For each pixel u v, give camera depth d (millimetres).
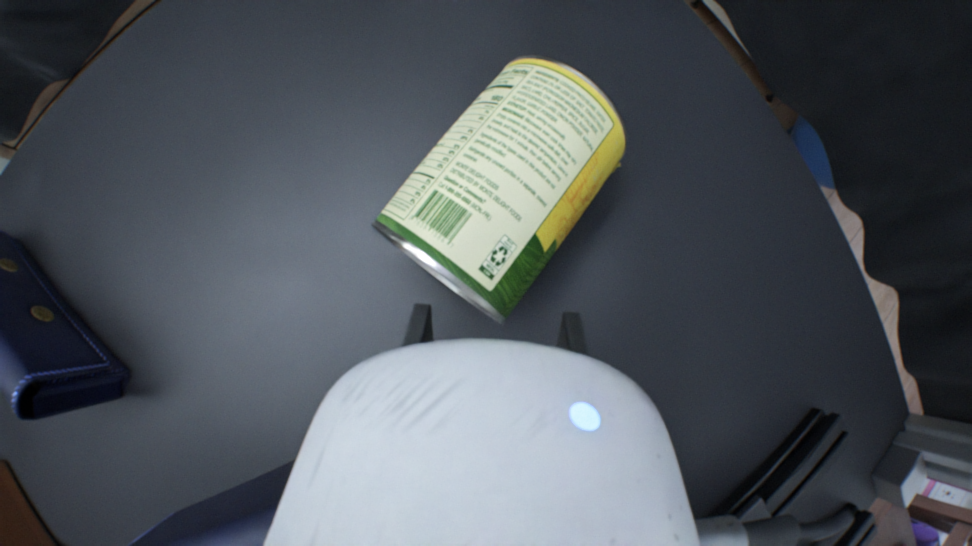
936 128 140
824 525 55
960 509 417
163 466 194
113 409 194
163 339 201
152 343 200
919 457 194
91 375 160
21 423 183
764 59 230
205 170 209
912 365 224
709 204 228
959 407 190
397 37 223
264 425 202
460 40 225
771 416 222
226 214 209
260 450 201
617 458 51
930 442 192
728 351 223
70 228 199
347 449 53
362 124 217
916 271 190
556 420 54
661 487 51
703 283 225
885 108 173
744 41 238
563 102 147
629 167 226
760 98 238
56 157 200
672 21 238
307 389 206
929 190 164
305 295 209
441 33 225
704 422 219
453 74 223
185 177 208
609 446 53
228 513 134
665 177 227
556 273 219
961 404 187
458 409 55
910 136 162
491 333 214
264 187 211
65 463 186
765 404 223
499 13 228
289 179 213
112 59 209
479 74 224
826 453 197
